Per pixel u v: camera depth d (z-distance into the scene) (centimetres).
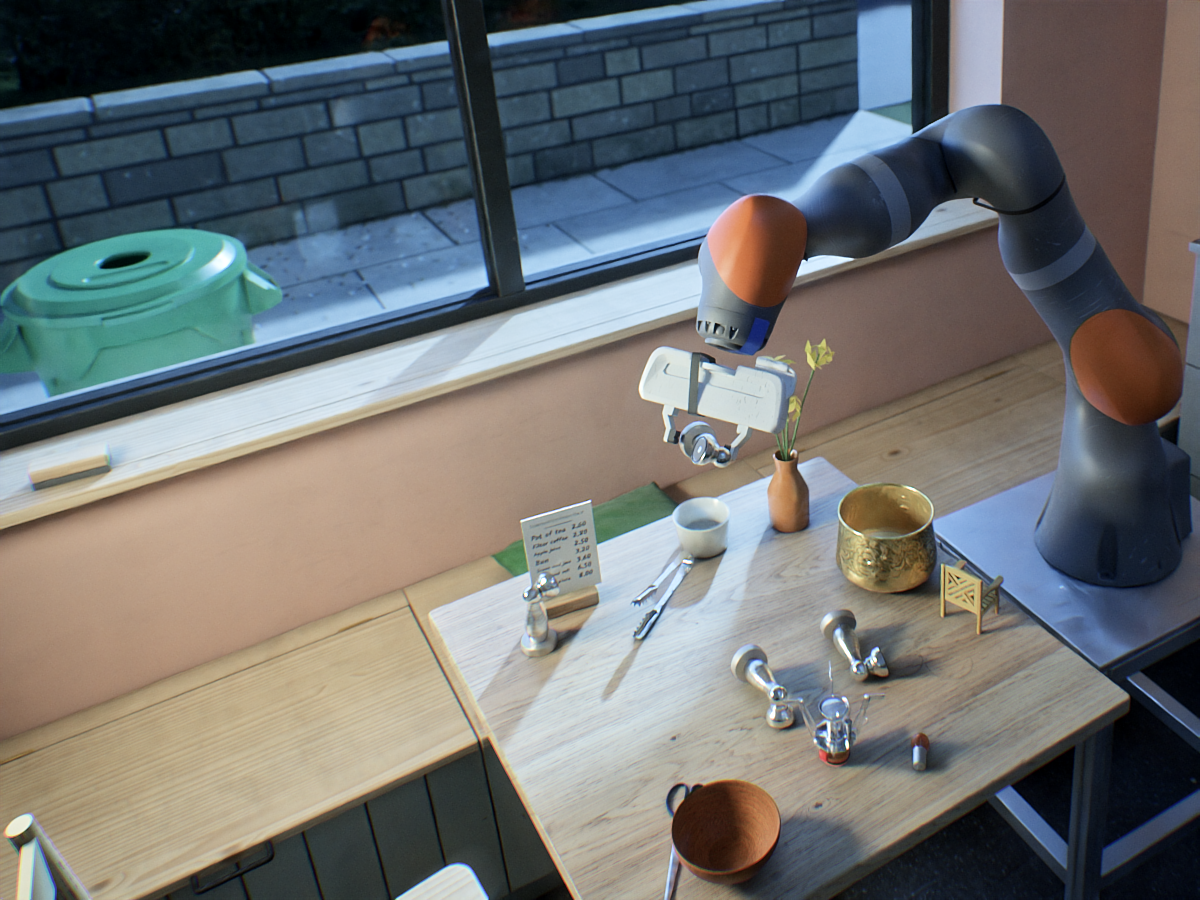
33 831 119.2
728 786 127.9
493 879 193.7
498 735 142.8
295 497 199.8
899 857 207.5
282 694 191.7
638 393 232.4
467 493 218.1
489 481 219.9
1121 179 293.3
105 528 184.1
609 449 232.8
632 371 229.9
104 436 191.2
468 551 222.2
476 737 180.7
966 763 134.9
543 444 223.9
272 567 201.5
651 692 148.3
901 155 157.1
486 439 216.7
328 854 174.2
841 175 153.6
